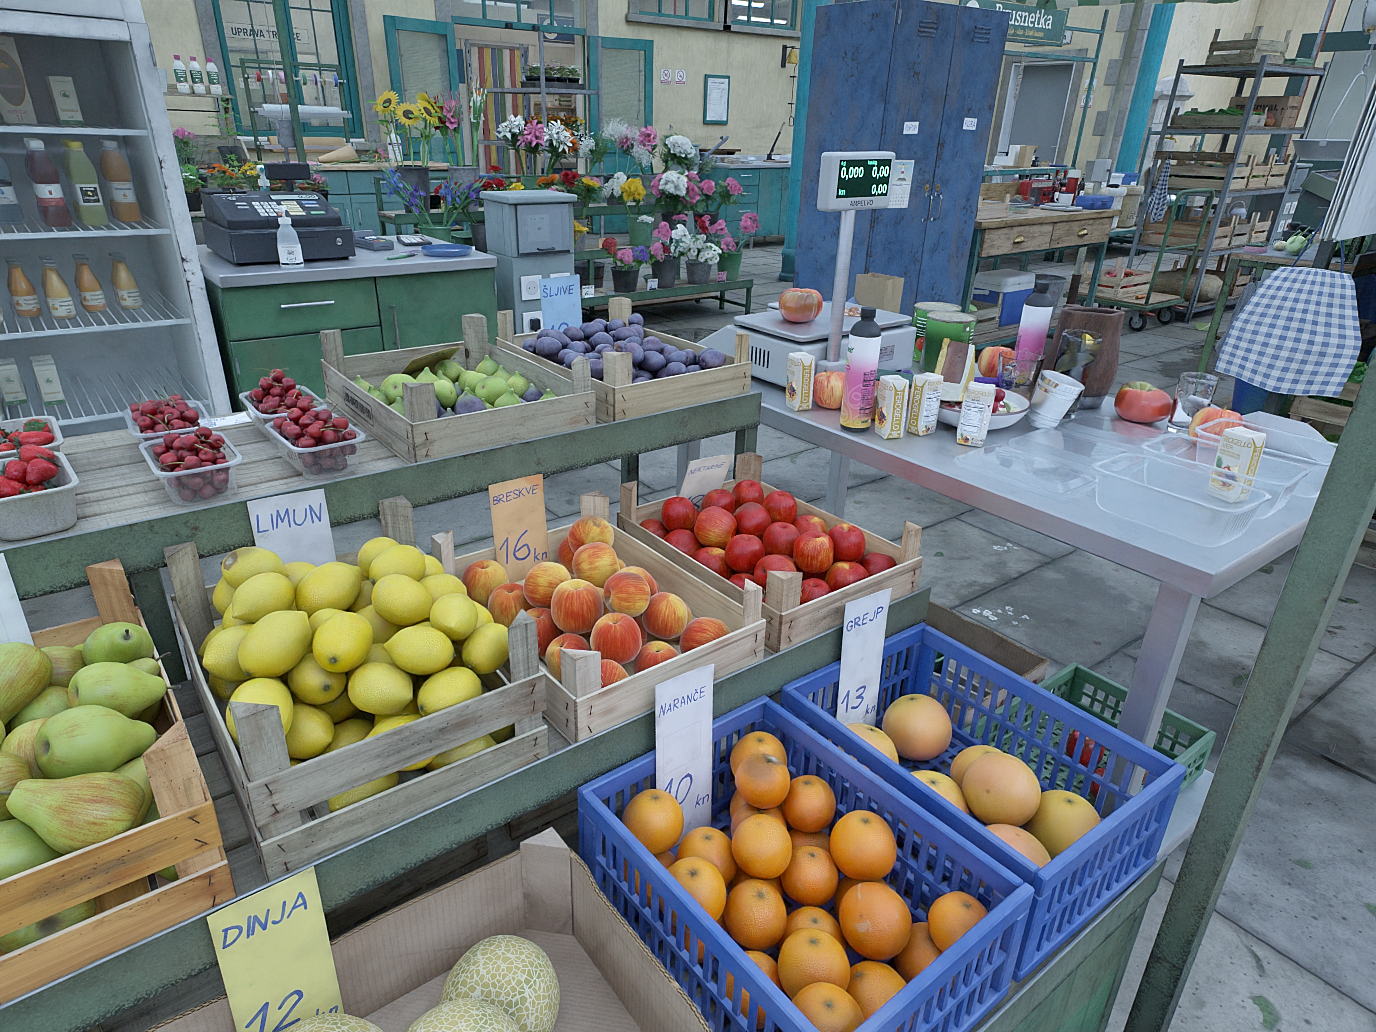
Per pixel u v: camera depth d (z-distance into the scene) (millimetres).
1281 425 1482
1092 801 1581
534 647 903
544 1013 835
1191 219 6897
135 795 724
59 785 702
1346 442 871
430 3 8618
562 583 1122
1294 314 2786
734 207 9340
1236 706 2204
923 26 3814
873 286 2016
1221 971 1517
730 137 11332
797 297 1690
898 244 4222
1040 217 4862
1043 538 3066
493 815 938
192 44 7603
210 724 967
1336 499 889
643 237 6005
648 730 1046
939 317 1841
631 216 5946
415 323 2886
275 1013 833
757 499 1465
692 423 1464
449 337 2976
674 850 1118
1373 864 1749
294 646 882
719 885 922
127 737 779
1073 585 2757
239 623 960
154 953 751
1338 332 2706
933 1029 923
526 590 1161
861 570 1270
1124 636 2490
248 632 880
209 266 2603
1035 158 8804
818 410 1607
